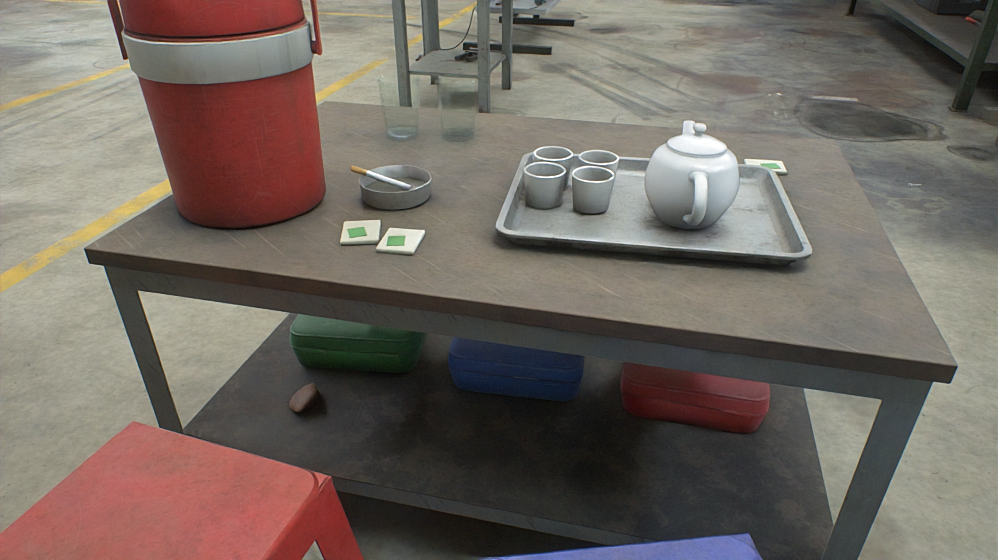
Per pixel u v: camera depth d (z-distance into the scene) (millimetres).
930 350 617
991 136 2532
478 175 975
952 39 3081
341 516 757
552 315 673
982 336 1425
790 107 2841
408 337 1059
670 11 4873
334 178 964
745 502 868
